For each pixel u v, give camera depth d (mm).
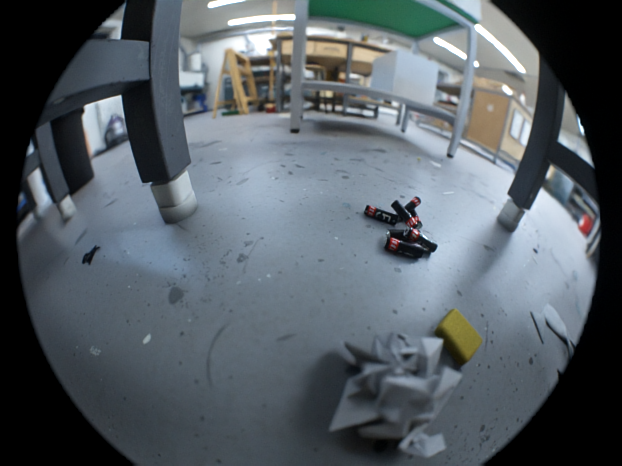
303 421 78
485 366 86
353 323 138
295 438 67
